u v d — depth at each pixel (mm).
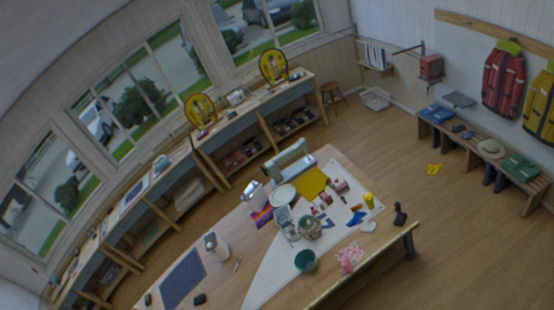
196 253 2091
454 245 2818
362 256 2061
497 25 1799
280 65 2641
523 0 1453
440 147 3414
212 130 2493
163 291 1936
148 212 2714
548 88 1847
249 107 2628
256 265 2037
